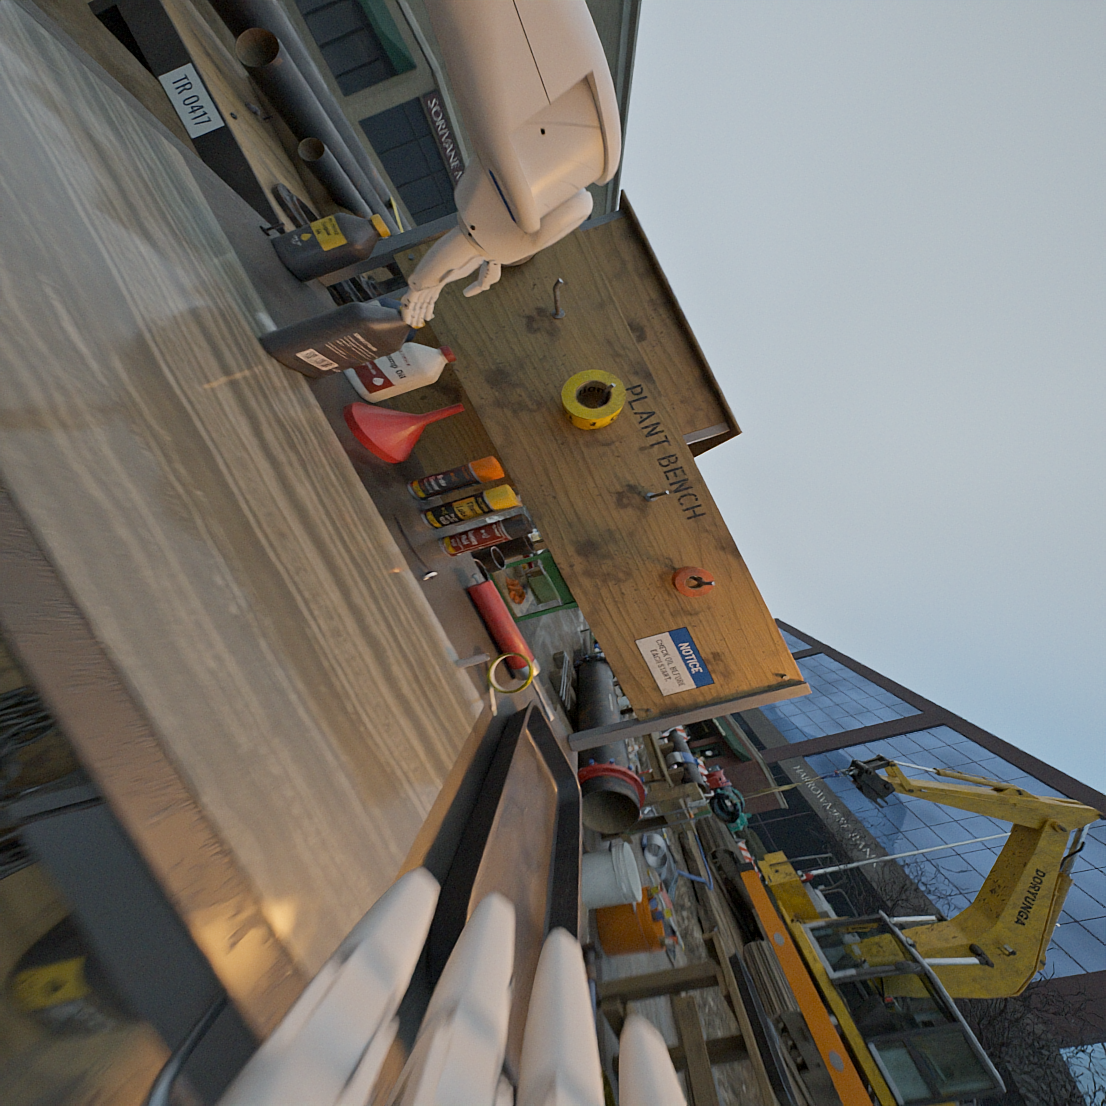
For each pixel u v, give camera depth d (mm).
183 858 184
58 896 408
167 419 290
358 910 246
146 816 179
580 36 189
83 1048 379
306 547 362
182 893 178
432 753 387
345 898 242
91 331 267
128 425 259
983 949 6017
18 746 415
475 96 203
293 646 296
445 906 297
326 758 276
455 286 748
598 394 737
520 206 253
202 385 339
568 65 197
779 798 13865
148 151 433
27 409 211
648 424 751
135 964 222
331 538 403
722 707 785
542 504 778
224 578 270
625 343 740
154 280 346
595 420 685
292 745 258
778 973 5226
